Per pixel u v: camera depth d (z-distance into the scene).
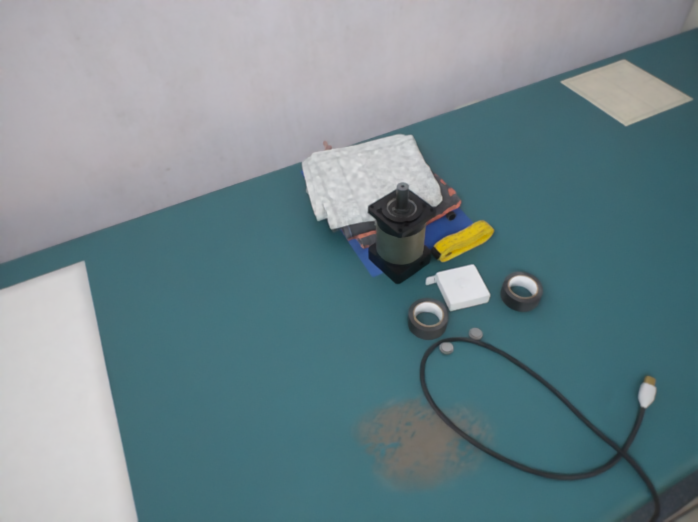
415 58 0.965
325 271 0.660
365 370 0.566
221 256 0.683
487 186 0.757
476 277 0.627
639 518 1.145
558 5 1.041
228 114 0.863
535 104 0.891
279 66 0.847
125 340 0.601
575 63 1.186
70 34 0.677
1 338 0.608
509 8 0.988
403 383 0.555
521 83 1.147
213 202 0.753
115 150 0.814
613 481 0.482
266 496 0.483
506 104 0.894
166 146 0.850
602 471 0.484
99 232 0.720
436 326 0.578
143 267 0.674
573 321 0.599
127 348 0.594
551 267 0.653
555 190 0.747
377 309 0.619
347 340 0.592
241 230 0.713
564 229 0.695
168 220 0.731
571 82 0.931
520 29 1.037
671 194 0.733
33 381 0.570
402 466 0.497
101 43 0.701
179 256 0.685
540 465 0.494
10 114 0.709
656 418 0.521
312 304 0.627
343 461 0.502
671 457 0.495
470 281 0.623
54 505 0.484
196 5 0.725
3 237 0.826
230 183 0.962
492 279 0.643
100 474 0.501
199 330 0.607
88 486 0.494
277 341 0.594
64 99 0.728
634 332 0.587
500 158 0.798
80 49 0.694
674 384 0.544
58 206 0.833
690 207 0.715
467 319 0.606
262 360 0.578
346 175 0.709
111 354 0.590
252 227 0.716
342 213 0.654
